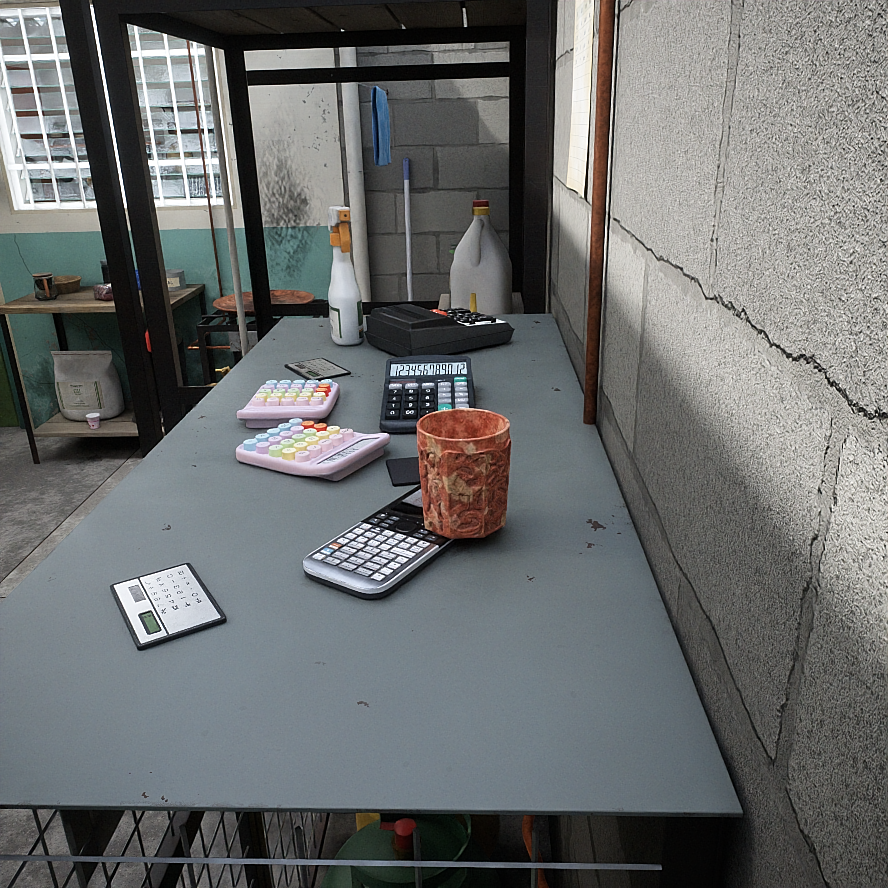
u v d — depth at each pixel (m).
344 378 1.184
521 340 1.358
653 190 0.665
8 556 3.107
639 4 0.715
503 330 1.321
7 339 3.732
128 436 4.289
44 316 4.195
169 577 0.665
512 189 2.386
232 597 0.641
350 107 3.682
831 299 0.330
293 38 2.258
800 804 0.368
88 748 0.489
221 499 0.811
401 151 3.822
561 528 0.733
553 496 0.795
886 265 0.285
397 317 1.262
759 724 0.422
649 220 0.682
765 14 0.402
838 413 0.325
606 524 0.738
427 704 0.517
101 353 4.010
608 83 0.836
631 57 0.755
